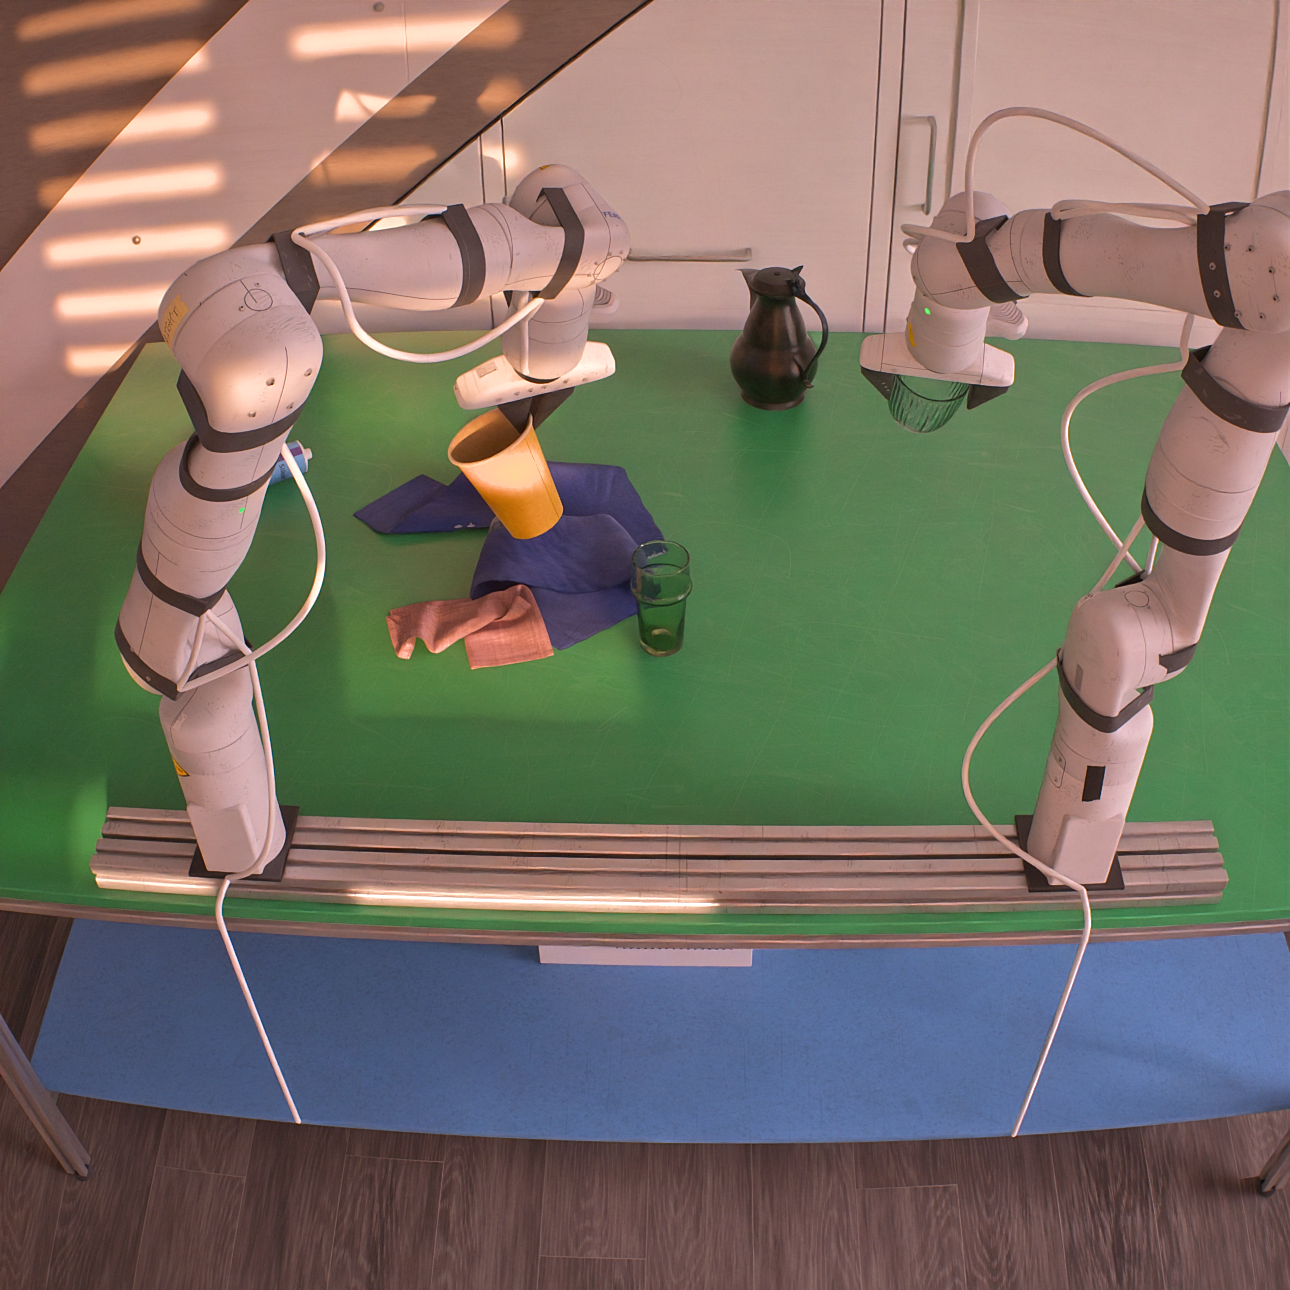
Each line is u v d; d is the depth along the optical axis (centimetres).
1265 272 89.3
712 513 197.2
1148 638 121.3
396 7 208.1
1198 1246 186.0
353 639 177.7
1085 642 124.0
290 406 94.9
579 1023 195.4
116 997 196.3
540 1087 187.3
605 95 218.4
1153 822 147.5
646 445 210.3
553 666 173.7
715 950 200.4
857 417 216.1
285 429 98.3
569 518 193.3
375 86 217.1
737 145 223.7
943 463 206.6
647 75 216.0
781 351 210.8
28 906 149.0
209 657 125.7
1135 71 211.1
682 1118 183.5
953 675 171.9
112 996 196.4
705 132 222.3
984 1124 181.2
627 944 147.9
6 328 244.6
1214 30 204.5
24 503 271.3
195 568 109.1
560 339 122.4
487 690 170.5
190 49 214.3
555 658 174.8
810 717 166.6
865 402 219.4
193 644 117.4
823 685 170.7
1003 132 220.1
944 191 227.6
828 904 143.5
